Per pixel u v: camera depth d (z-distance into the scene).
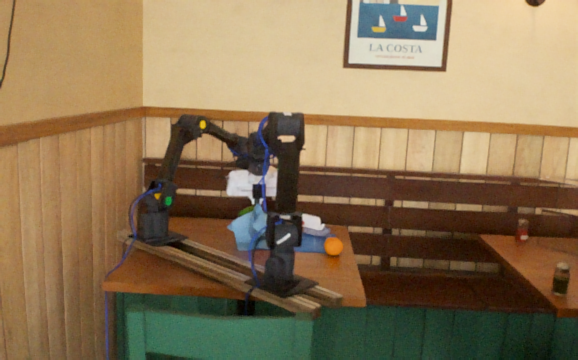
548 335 2.126
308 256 1.681
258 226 1.715
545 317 2.113
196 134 1.739
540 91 2.359
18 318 1.450
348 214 2.445
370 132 2.438
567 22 2.299
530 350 2.142
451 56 2.358
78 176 1.815
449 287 2.285
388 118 2.404
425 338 2.159
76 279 1.840
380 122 2.410
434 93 2.391
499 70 2.355
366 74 2.394
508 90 2.368
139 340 1.002
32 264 1.524
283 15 2.373
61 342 1.736
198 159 2.490
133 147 2.378
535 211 2.454
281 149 1.267
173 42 2.423
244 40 2.402
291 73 2.414
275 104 2.443
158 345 1.004
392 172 2.402
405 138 2.433
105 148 2.047
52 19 1.560
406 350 2.173
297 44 2.390
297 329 0.982
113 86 2.096
